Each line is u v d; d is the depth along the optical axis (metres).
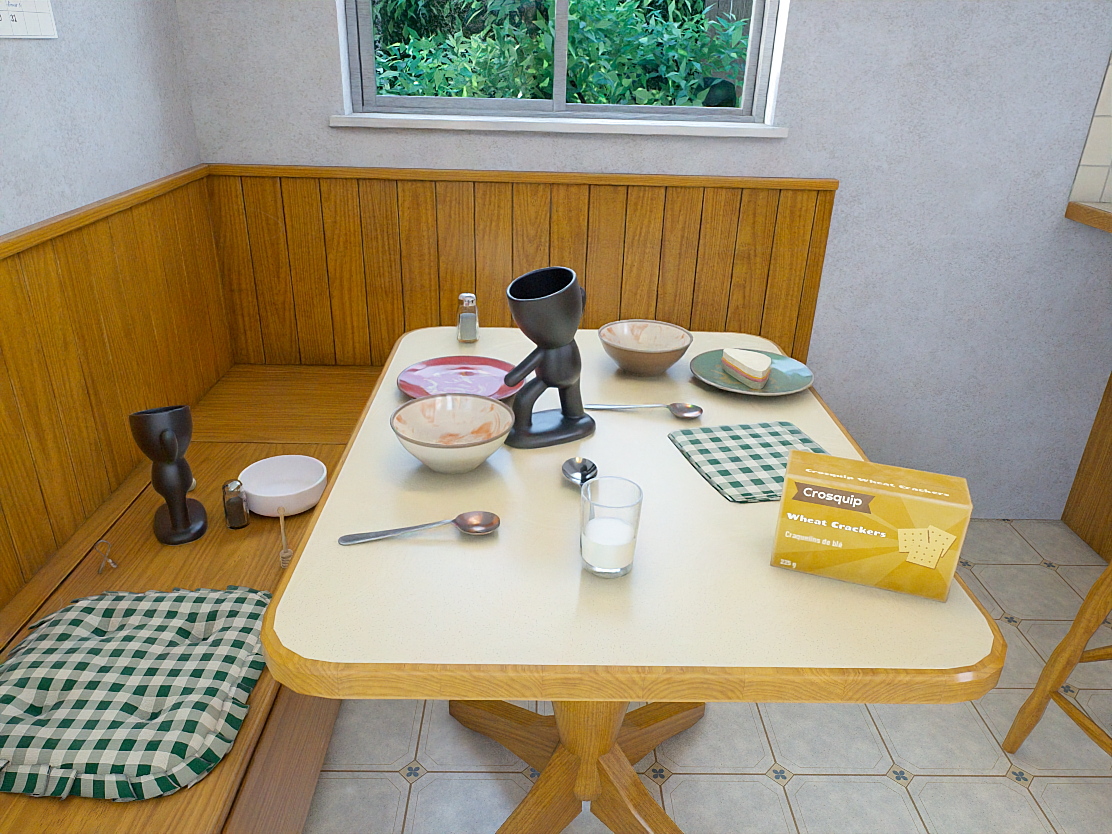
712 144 1.901
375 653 0.704
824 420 1.171
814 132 1.893
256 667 1.081
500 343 1.432
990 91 1.860
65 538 1.348
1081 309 2.087
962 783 1.498
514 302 0.997
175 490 1.339
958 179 1.943
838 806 1.446
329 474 1.584
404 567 0.820
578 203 1.938
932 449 2.255
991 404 2.199
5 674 1.037
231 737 0.980
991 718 1.647
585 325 2.068
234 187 1.911
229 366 2.058
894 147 1.910
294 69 1.821
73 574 1.273
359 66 1.899
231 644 1.096
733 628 0.747
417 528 0.866
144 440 1.300
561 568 0.825
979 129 1.895
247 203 1.927
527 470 1.011
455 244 1.975
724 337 1.493
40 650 1.074
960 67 1.838
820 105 1.868
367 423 1.122
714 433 1.112
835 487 0.780
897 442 2.244
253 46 1.800
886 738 1.592
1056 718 1.651
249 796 1.027
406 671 0.688
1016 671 1.774
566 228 1.963
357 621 0.742
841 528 0.795
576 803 1.342
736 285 2.029
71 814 0.884
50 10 1.298
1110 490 2.154
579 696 0.698
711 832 1.391
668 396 1.236
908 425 2.222
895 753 1.558
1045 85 1.856
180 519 1.355
